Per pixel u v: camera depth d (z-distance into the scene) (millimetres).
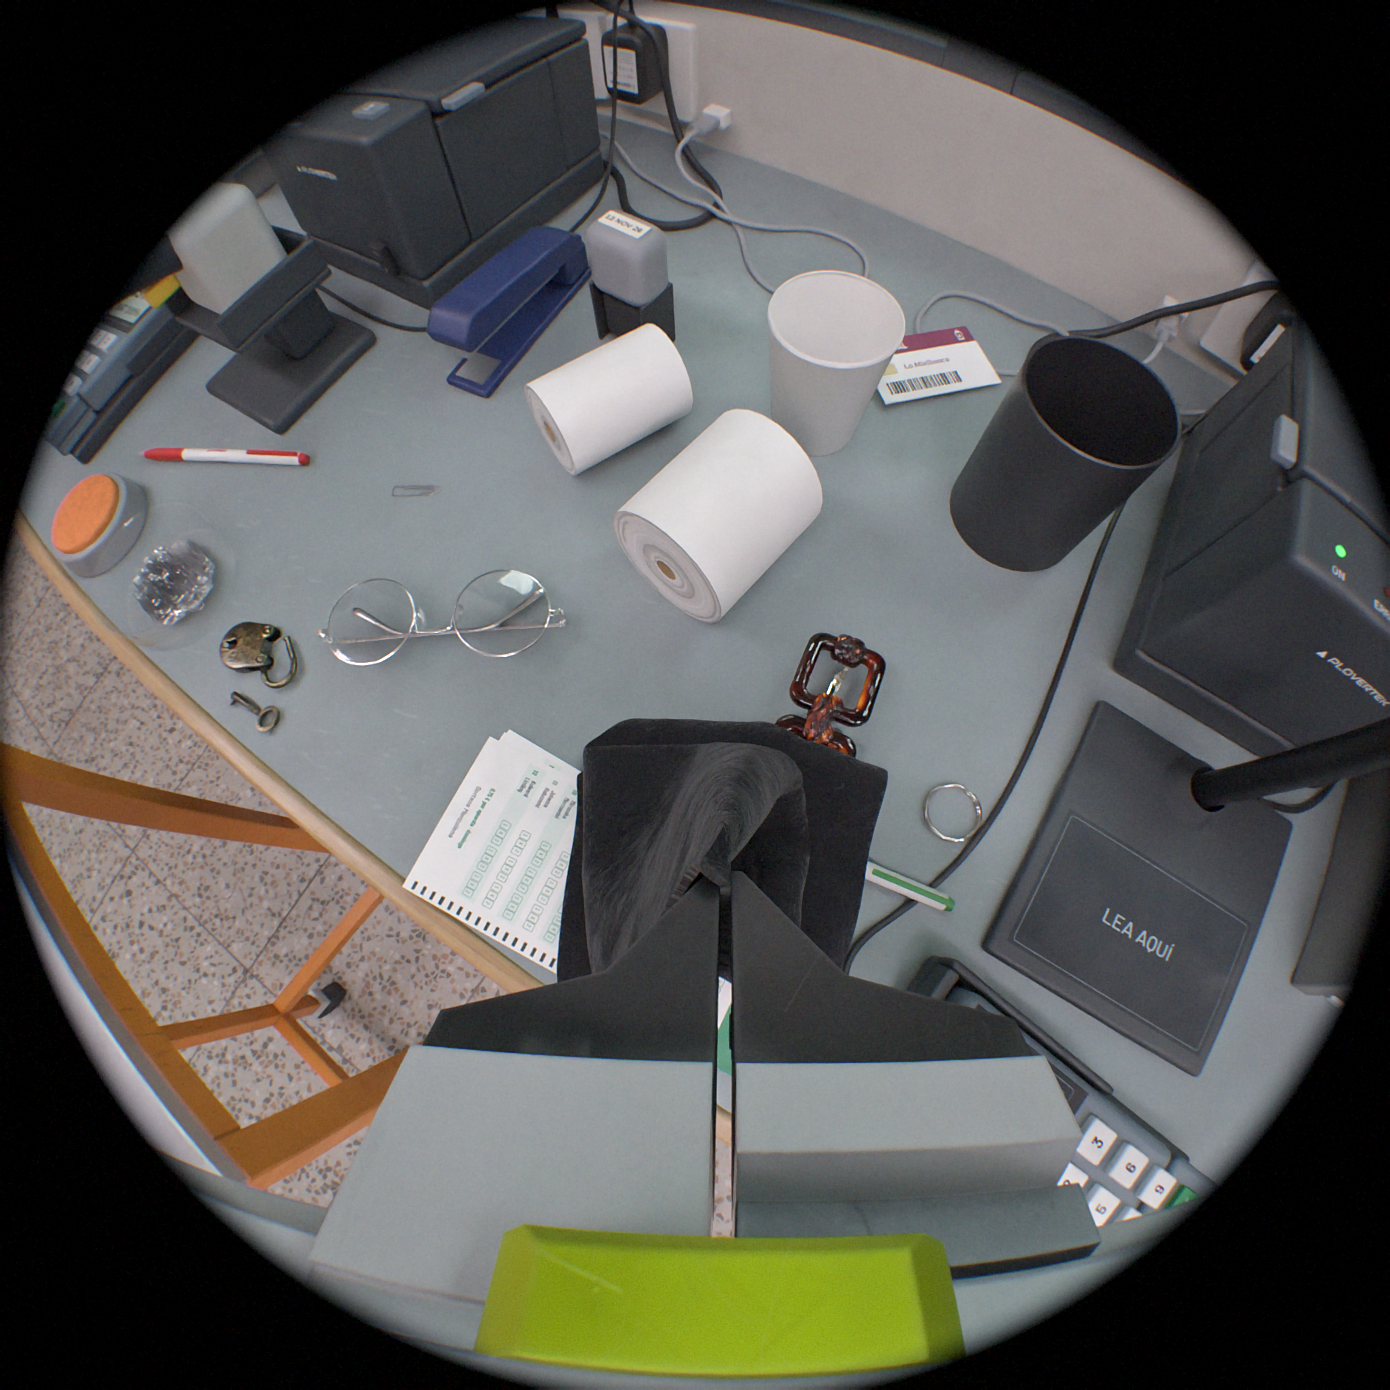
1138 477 262
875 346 334
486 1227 52
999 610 342
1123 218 353
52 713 1257
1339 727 254
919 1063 69
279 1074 1046
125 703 1265
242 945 1116
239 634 330
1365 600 199
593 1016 80
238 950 1113
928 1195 62
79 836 1172
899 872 300
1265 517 235
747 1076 68
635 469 370
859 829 288
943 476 369
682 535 273
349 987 1098
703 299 414
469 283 350
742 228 438
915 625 339
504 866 297
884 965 287
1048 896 288
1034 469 279
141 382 389
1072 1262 53
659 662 333
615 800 290
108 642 338
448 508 362
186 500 368
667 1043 75
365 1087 369
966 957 288
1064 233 388
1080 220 373
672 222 431
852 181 443
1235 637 254
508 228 409
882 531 357
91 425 373
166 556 343
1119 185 335
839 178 446
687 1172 58
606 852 280
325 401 390
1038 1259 55
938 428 380
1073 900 288
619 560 351
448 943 290
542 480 368
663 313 371
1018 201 387
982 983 255
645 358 328
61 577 352
